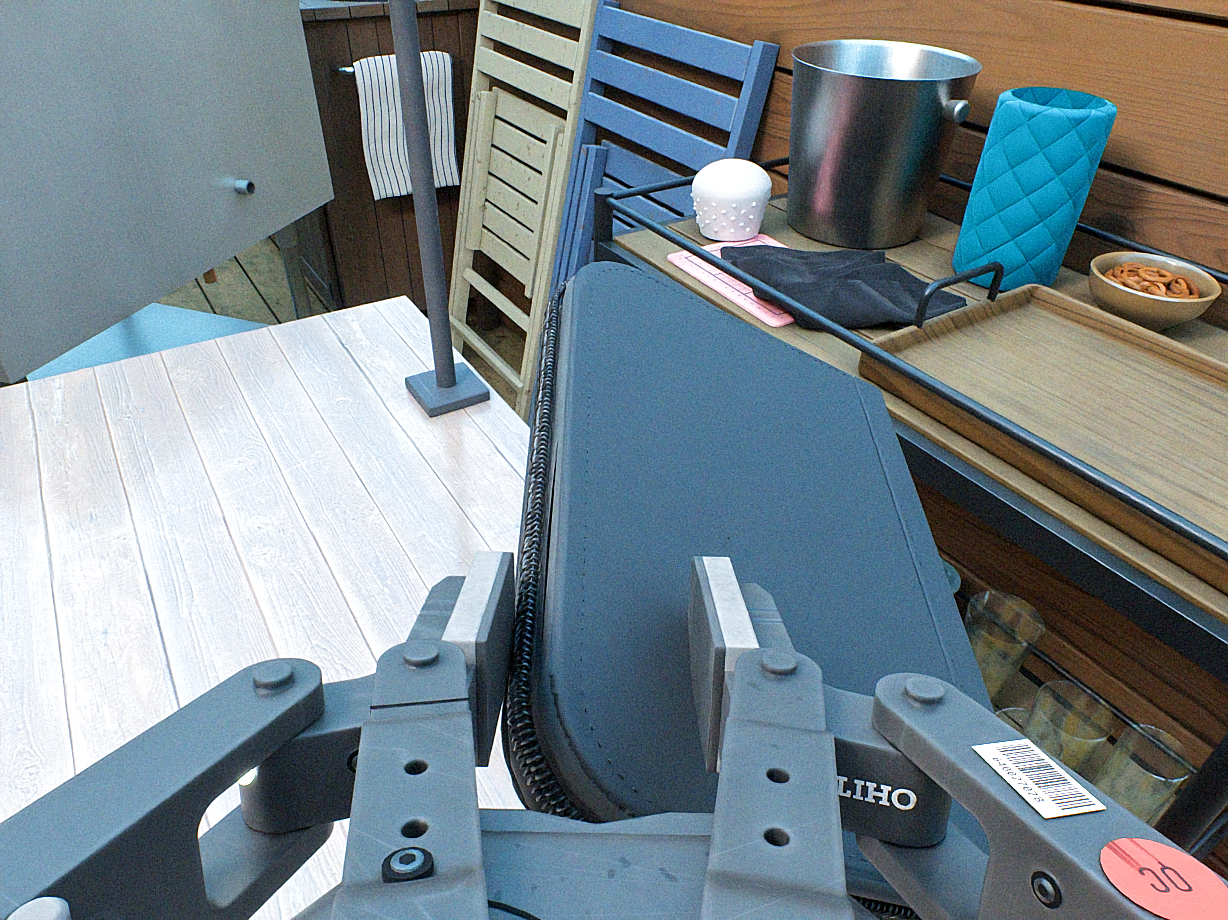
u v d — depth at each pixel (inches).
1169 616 19.61
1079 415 25.32
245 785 4.23
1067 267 35.24
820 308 29.53
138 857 3.33
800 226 36.82
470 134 75.58
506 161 73.09
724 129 49.30
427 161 24.90
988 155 31.06
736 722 3.72
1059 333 29.58
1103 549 21.07
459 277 81.64
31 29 42.54
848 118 32.50
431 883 2.67
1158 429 24.80
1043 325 30.05
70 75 45.05
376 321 34.54
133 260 51.40
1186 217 32.30
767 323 30.11
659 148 54.29
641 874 3.15
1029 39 35.18
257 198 60.69
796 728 3.70
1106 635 41.13
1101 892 3.13
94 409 28.90
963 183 37.79
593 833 3.37
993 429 23.52
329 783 4.29
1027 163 29.79
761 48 46.17
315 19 68.59
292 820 4.27
